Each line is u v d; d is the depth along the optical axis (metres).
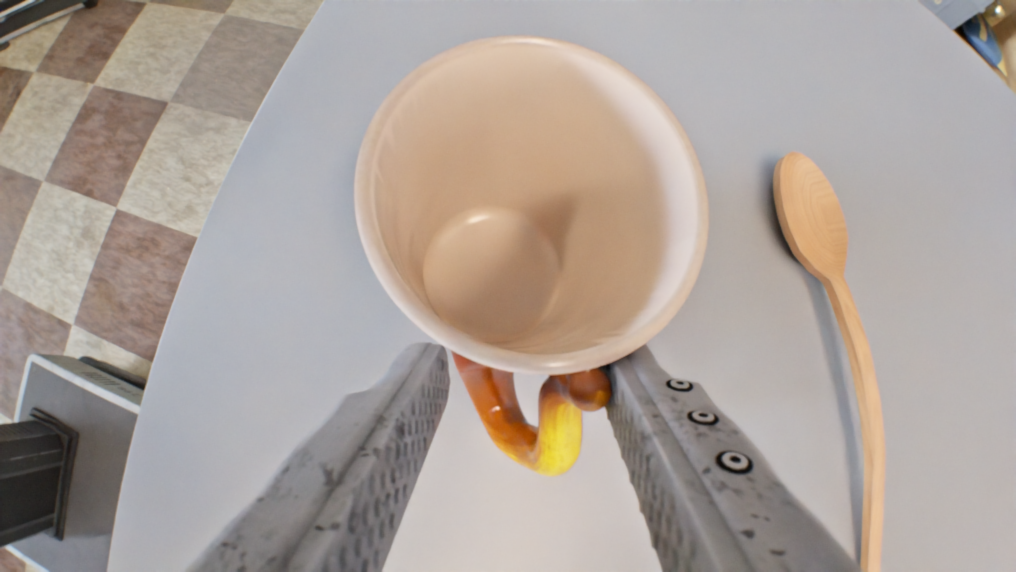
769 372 0.207
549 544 0.178
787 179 0.220
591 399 0.089
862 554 0.191
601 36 0.228
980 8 0.687
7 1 0.776
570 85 0.112
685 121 0.226
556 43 0.099
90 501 0.531
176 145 0.893
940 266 0.246
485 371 0.134
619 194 0.133
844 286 0.201
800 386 0.209
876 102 0.262
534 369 0.085
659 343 0.201
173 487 0.157
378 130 0.089
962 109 0.292
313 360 0.177
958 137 0.281
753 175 0.227
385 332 0.184
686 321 0.205
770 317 0.213
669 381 0.079
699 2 0.247
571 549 0.178
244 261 0.179
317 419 0.173
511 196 0.180
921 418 0.221
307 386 0.175
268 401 0.171
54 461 0.499
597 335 0.106
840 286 0.201
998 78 0.329
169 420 0.162
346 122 0.197
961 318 0.242
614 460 0.188
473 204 0.185
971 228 0.262
